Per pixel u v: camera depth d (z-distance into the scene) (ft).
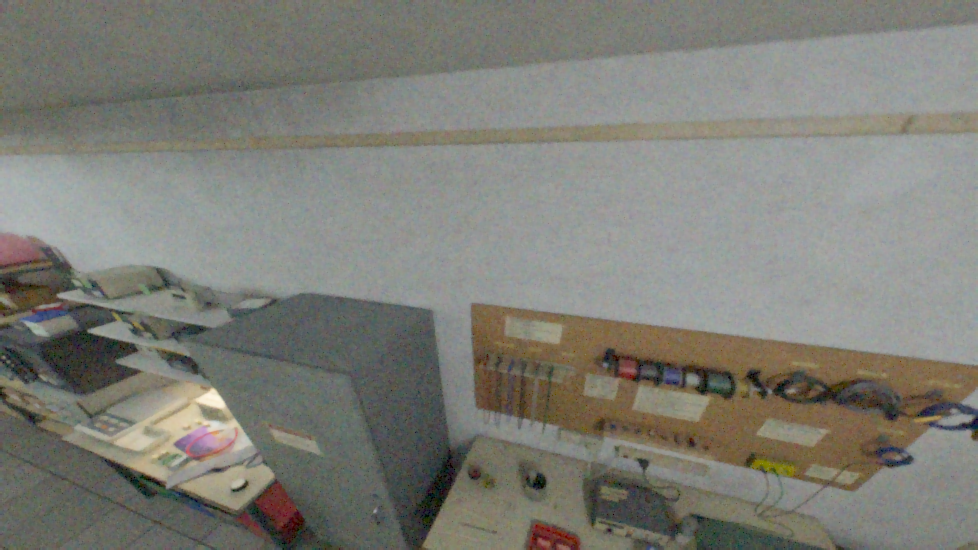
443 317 3.914
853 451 3.134
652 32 1.780
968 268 2.198
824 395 2.727
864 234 2.270
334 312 3.757
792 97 2.019
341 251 3.847
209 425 5.411
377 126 2.914
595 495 3.812
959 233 2.118
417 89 2.649
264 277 4.547
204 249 4.622
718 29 1.741
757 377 2.936
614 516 3.526
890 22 1.658
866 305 2.497
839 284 2.477
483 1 1.453
